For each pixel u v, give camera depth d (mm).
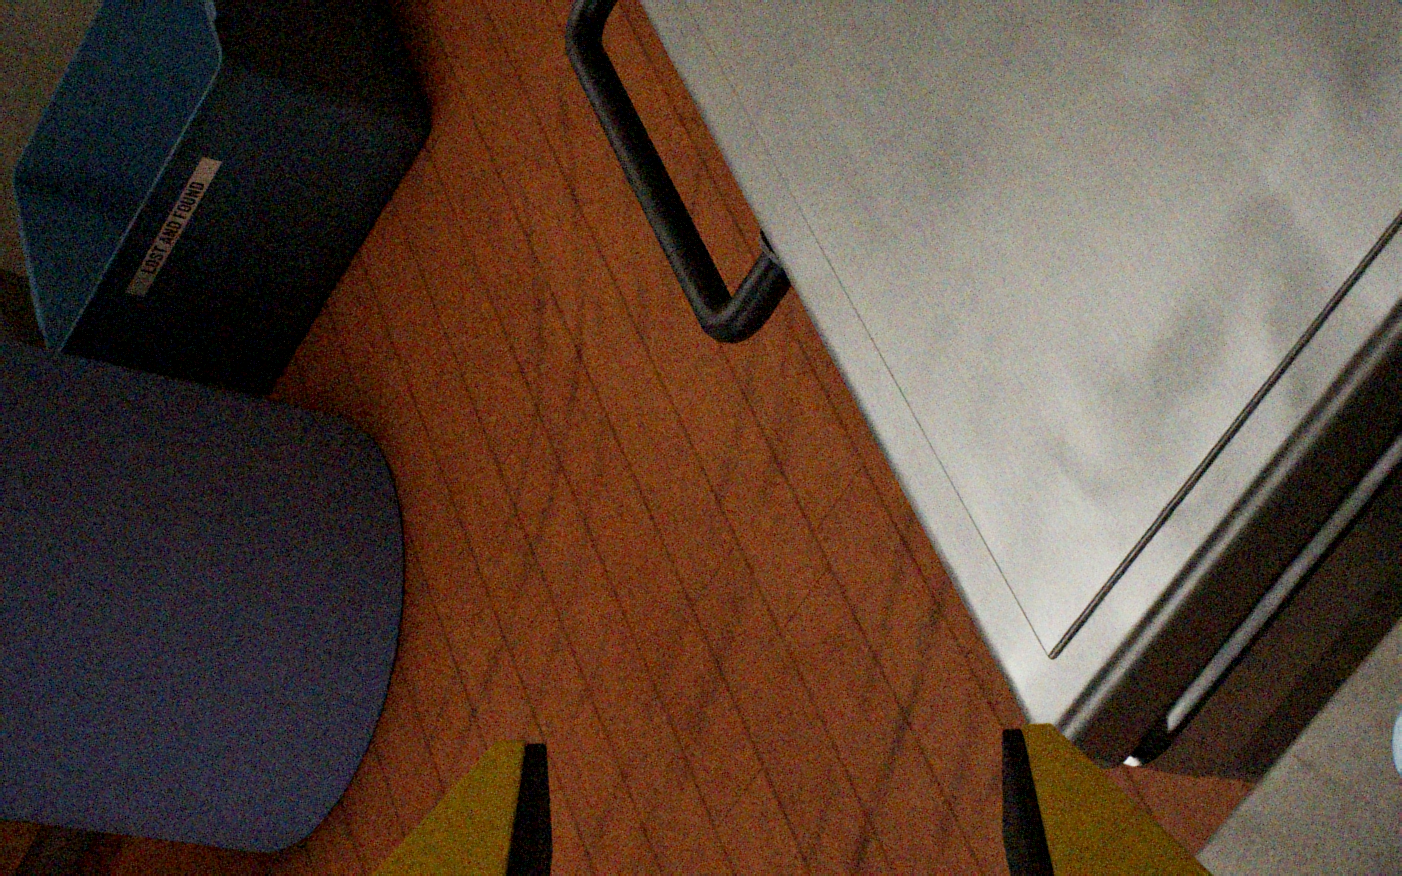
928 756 2188
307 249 3086
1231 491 805
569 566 2648
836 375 2373
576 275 2735
